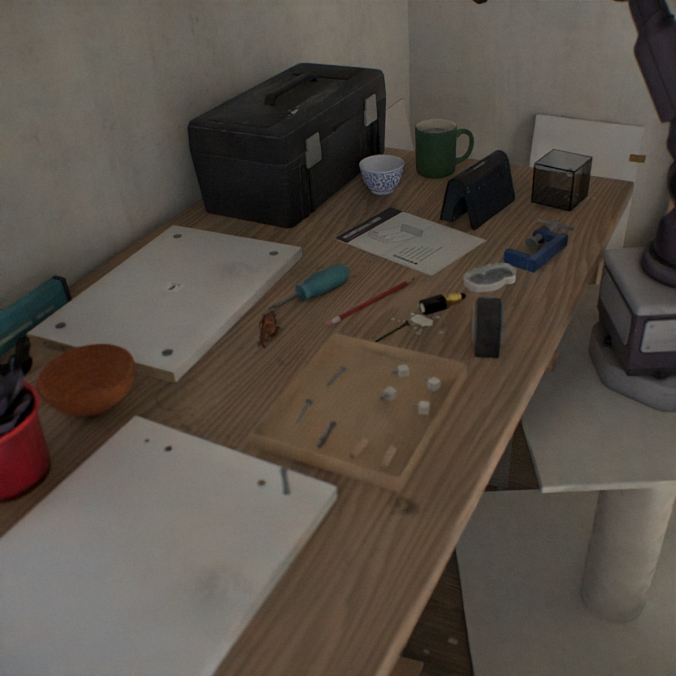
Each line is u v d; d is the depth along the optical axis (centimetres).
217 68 146.6
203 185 138.0
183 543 75.4
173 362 100.7
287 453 86.5
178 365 100.1
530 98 211.6
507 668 142.4
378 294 114.9
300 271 122.1
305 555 75.5
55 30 111.6
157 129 135.8
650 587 154.9
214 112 134.9
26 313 109.8
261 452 88.1
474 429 89.1
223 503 79.5
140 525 77.7
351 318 110.0
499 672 141.9
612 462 102.7
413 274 119.1
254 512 78.2
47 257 120.3
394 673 109.2
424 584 71.9
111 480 83.3
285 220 133.5
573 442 106.3
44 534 77.4
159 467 84.5
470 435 88.3
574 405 112.7
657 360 107.6
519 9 200.0
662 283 106.3
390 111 218.4
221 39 145.7
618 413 110.6
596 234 126.3
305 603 70.9
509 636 147.9
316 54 177.2
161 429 89.8
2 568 74.1
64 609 69.7
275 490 80.6
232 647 67.5
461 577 160.1
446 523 77.7
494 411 91.5
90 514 79.3
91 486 82.7
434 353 101.8
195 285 117.0
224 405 95.5
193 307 111.7
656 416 109.6
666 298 103.4
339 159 143.1
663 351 106.7
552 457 104.2
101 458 86.3
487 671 142.2
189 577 71.9
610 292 113.2
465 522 80.4
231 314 109.5
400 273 119.6
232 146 129.6
